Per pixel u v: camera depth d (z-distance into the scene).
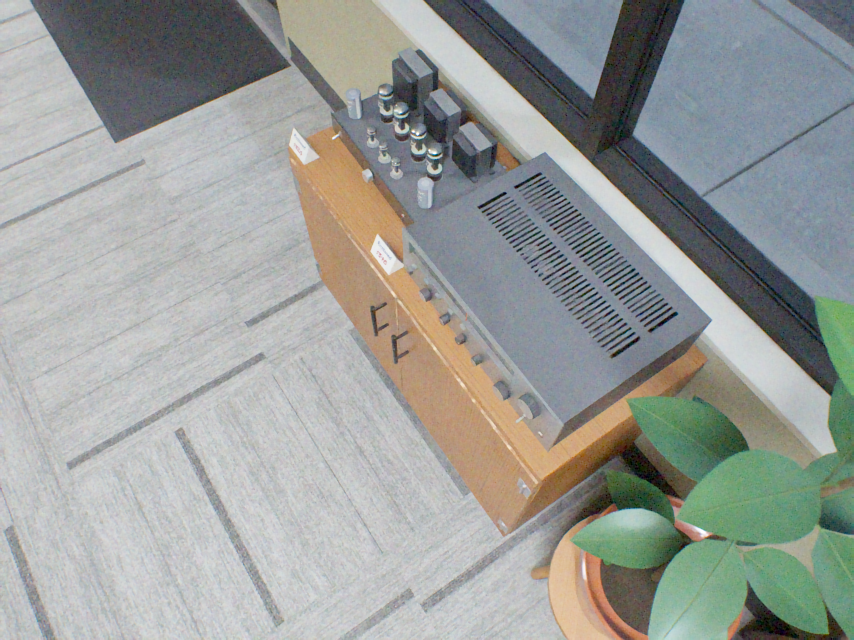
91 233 2.178
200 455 1.828
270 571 1.686
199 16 2.683
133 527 1.735
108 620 1.629
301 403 1.902
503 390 1.150
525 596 1.662
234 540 1.721
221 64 2.551
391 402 1.905
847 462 0.691
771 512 0.609
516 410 1.177
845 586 0.667
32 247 2.150
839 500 0.800
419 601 1.655
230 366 1.955
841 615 0.650
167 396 1.909
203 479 1.796
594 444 1.201
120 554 1.703
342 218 1.399
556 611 1.351
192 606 1.646
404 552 1.710
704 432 0.791
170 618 1.632
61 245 2.155
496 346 1.097
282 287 2.085
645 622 1.156
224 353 1.975
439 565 1.696
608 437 1.251
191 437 1.852
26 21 2.671
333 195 1.427
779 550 0.897
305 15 2.217
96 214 2.215
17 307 2.044
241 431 1.861
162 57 2.568
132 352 1.975
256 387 1.924
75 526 1.735
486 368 1.201
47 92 2.482
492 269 1.164
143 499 1.769
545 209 1.228
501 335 1.103
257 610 1.642
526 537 1.730
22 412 1.883
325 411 1.891
